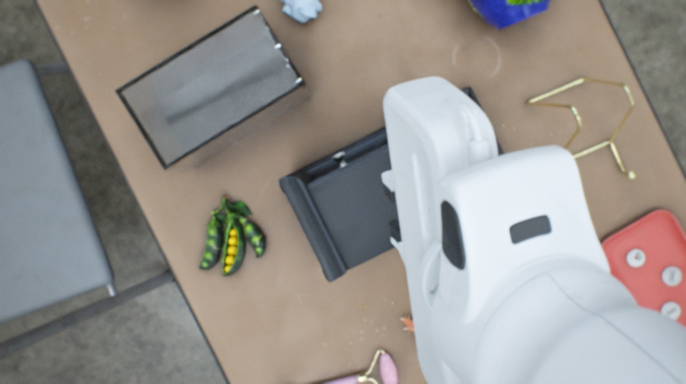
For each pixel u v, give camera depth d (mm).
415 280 523
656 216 1009
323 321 1017
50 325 1400
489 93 1011
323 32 1007
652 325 343
